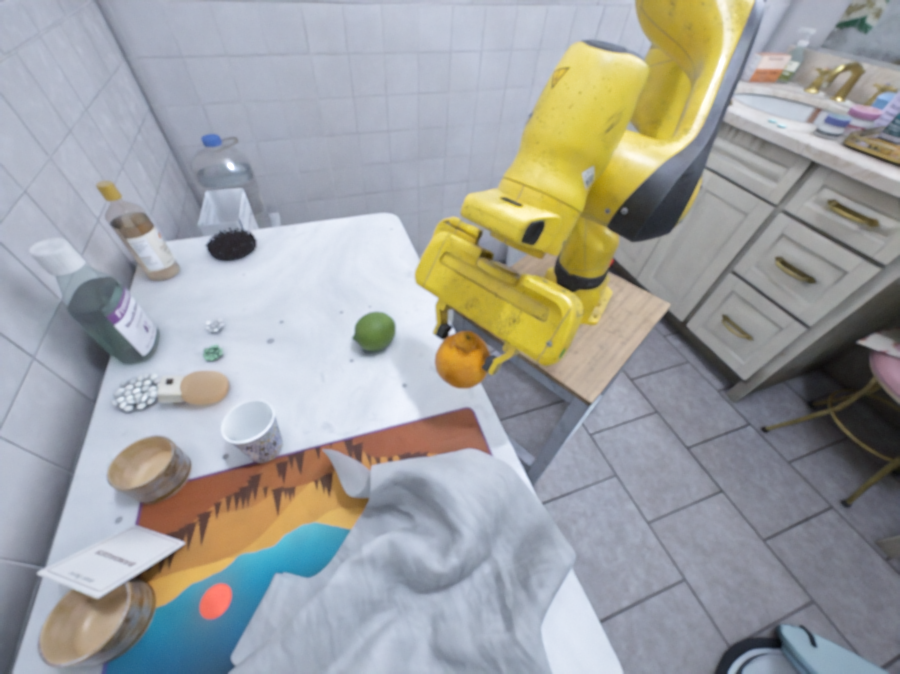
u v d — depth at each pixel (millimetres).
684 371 1545
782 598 1029
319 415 518
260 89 1082
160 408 514
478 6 1114
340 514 433
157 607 369
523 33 1206
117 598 368
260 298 668
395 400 540
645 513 1158
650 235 389
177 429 495
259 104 1108
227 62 1016
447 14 1102
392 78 1173
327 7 1003
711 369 1560
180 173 1141
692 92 378
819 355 1395
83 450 471
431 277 429
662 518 1153
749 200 1228
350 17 1033
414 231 1626
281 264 735
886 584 1066
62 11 713
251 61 1031
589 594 1011
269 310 649
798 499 1213
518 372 1499
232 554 401
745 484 1237
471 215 318
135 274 695
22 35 584
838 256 1049
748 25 357
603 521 1137
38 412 448
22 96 550
